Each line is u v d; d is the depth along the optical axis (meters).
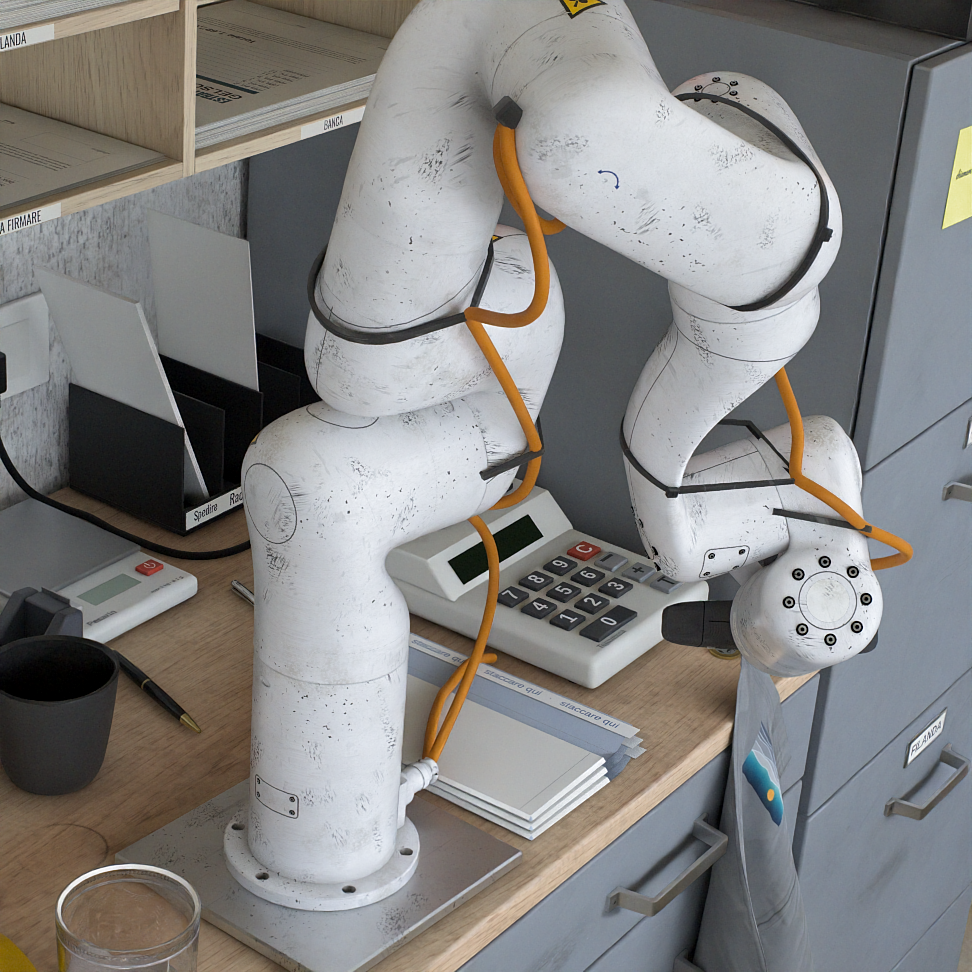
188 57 1.496
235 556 1.804
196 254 1.826
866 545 1.370
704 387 1.279
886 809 1.996
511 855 1.448
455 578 1.714
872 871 2.026
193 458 1.814
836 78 1.603
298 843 1.378
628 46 1.098
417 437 1.300
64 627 1.598
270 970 1.342
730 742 1.643
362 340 1.200
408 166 1.152
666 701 1.654
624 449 1.334
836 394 1.689
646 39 1.684
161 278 1.866
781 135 1.146
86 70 1.550
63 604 1.615
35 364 1.818
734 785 1.630
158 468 1.811
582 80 1.066
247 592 1.739
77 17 1.404
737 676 1.694
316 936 1.358
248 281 1.804
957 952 2.360
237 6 1.837
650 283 1.755
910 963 2.225
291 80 1.658
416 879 1.417
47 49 1.566
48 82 1.576
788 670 1.424
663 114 1.075
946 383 1.782
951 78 1.591
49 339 1.836
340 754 1.348
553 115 1.067
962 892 2.307
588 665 1.642
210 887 1.394
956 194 1.668
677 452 1.298
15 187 1.443
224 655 1.665
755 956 1.626
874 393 1.671
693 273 1.136
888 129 1.592
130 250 1.884
